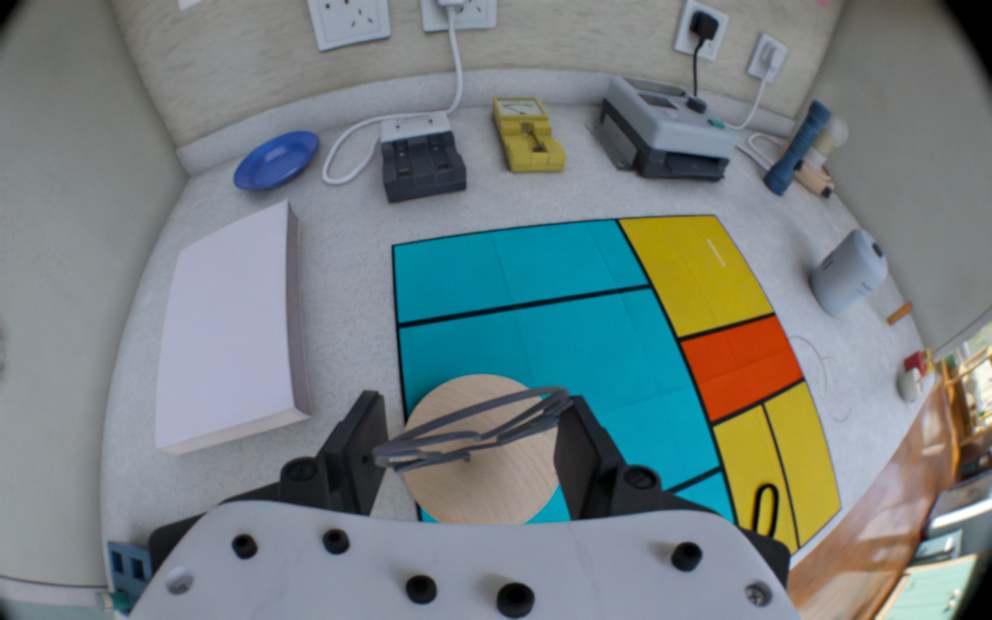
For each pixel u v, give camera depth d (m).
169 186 0.294
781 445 0.173
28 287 0.091
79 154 0.132
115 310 0.207
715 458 0.174
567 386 0.201
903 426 0.159
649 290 0.237
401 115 0.353
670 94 0.290
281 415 0.168
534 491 0.144
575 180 0.301
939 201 0.136
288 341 0.187
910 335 0.218
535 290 0.235
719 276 0.246
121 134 0.187
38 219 0.095
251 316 0.193
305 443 0.181
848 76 0.228
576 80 0.357
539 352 0.212
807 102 0.352
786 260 0.264
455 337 0.217
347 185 0.297
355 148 0.331
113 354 0.199
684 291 0.237
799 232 0.290
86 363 0.160
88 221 0.163
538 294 0.234
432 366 0.207
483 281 0.239
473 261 0.247
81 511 0.106
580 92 0.374
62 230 0.128
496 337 0.217
